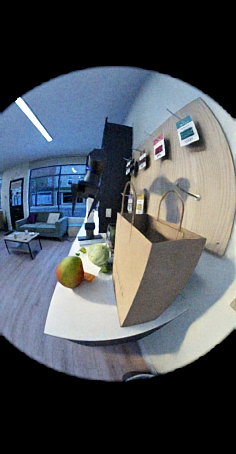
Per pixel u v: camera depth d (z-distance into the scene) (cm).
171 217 34.1
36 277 100.3
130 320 13.9
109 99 48.5
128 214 29.4
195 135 12.3
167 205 36.4
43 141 126.1
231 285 7.0
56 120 74.5
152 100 22.5
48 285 95.0
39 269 119.1
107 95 40.0
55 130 102.7
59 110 52.3
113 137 65.8
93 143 183.8
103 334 12.6
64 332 10.6
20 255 134.0
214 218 15.9
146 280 9.8
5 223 211.4
